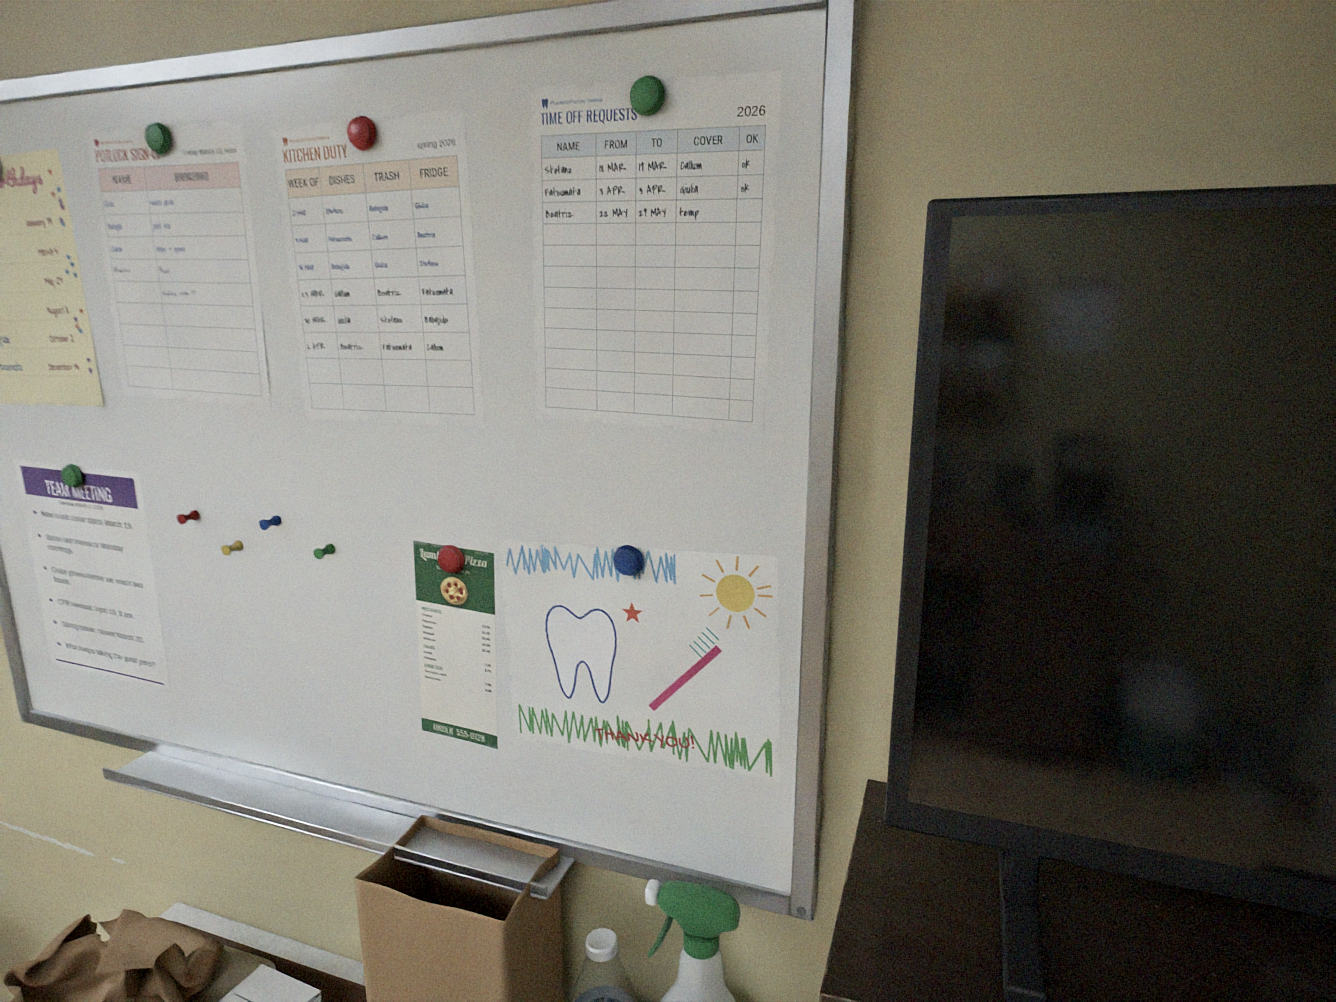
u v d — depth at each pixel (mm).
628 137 670
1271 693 488
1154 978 524
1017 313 489
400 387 803
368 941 817
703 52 636
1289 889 509
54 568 1047
